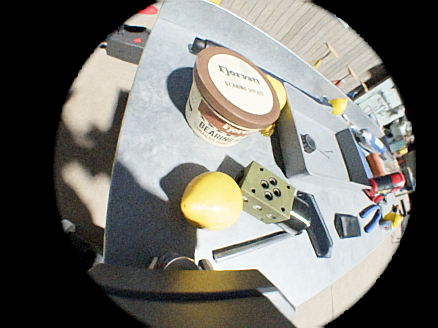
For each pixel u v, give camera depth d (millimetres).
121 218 136
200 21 285
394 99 3570
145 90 195
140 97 188
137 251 133
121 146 158
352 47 2551
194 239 164
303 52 2712
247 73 194
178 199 170
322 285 234
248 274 85
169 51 244
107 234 125
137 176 156
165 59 233
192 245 160
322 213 301
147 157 168
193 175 189
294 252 228
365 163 536
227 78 167
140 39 1043
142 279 65
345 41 2451
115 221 132
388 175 373
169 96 212
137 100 185
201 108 172
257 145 271
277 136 313
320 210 301
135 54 1028
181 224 162
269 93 203
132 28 1021
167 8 248
